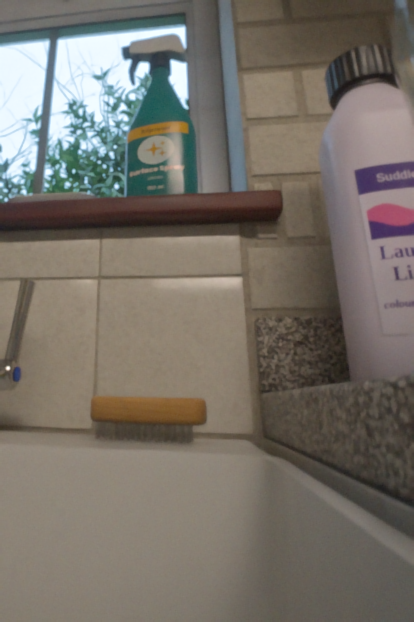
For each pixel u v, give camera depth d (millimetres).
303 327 410
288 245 455
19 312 398
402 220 289
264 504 253
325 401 205
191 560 260
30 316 469
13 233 507
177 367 427
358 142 319
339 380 389
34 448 300
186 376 423
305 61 528
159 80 596
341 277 321
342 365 393
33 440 330
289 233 457
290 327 412
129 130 576
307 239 454
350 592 122
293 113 505
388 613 97
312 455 231
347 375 389
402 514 130
